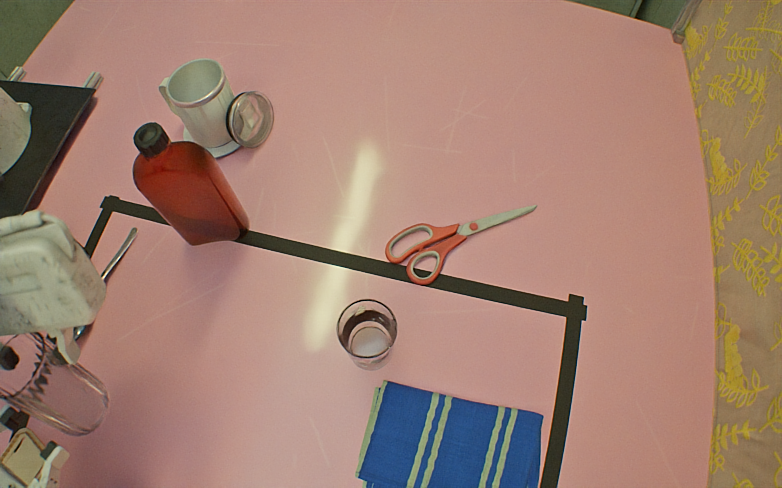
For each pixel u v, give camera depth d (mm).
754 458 371
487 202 605
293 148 653
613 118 661
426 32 748
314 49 739
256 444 485
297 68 721
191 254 588
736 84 542
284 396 508
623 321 528
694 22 685
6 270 272
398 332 536
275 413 500
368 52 731
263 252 585
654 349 510
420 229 584
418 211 602
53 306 292
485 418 476
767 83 467
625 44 733
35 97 702
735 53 548
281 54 737
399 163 635
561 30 747
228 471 472
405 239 586
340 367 521
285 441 486
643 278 550
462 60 717
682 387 487
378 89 695
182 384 516
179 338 540
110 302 562
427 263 571
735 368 449
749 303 452
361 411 499
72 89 701
